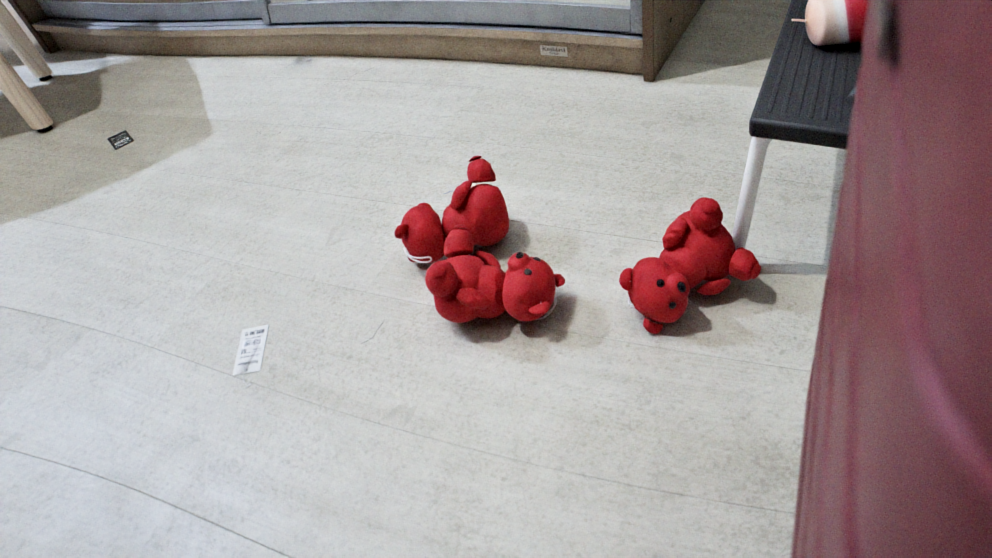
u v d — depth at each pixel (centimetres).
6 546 54.0
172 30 140.3
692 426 77.5
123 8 142.9
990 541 12.7
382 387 77.1
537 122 123.5
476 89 132.3
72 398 68.0
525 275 82.4
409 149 115.3
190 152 112.6
